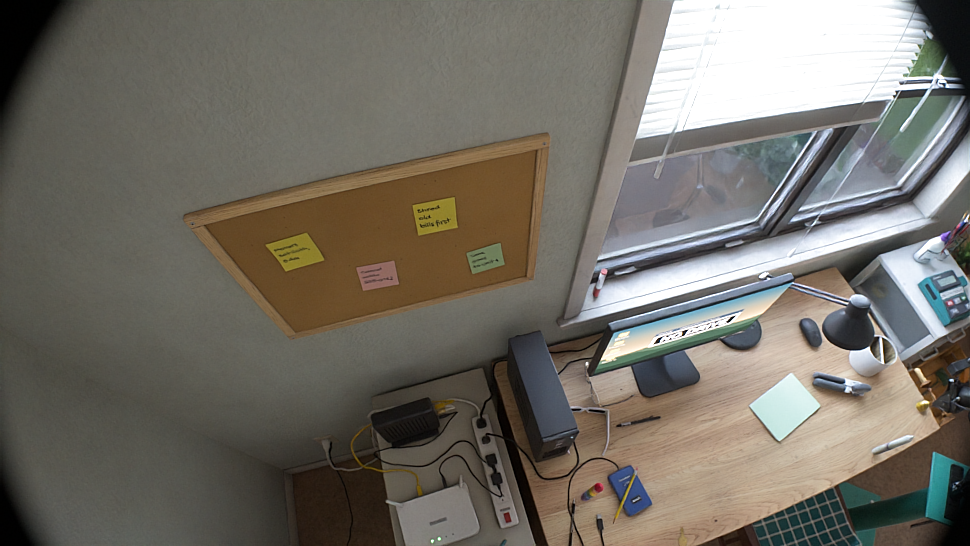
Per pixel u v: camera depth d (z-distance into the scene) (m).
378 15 0.514
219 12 0.456
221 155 0.610
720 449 1.314
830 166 1.232
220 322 0.934
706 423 1.357
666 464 1.299
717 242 1.442
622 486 1.251
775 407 1.365
